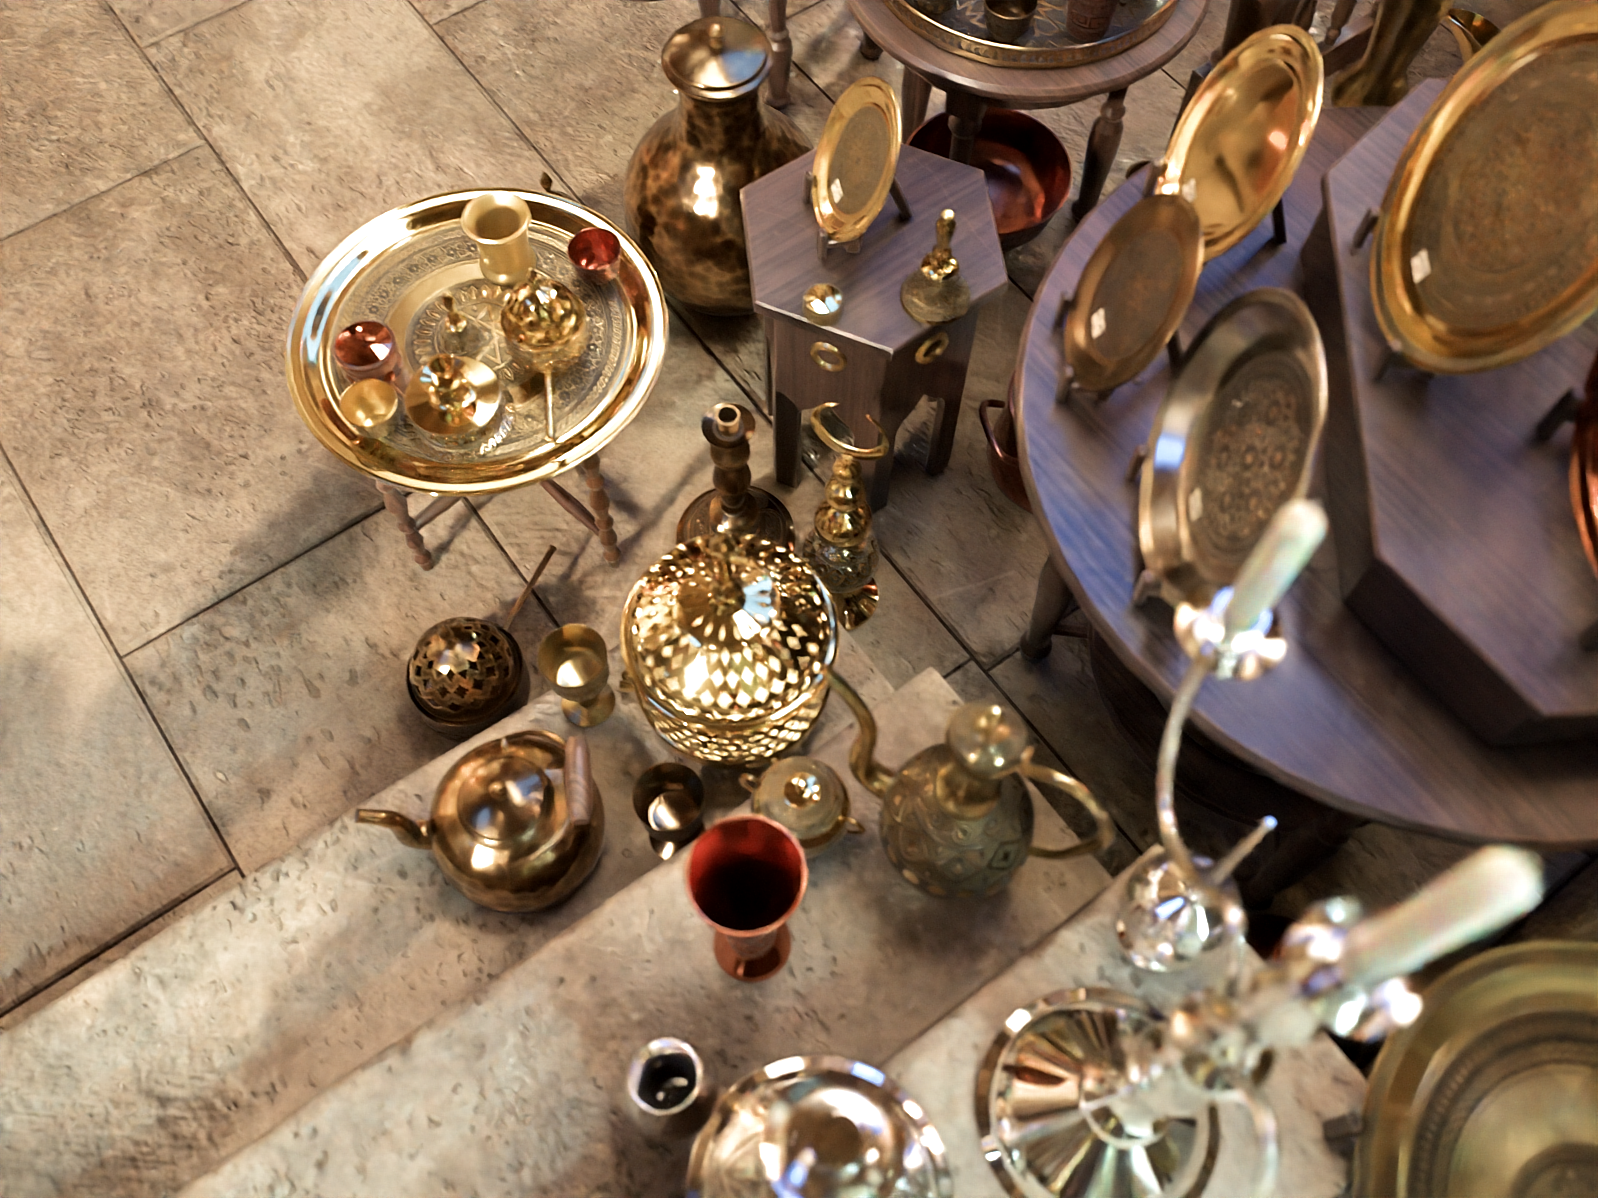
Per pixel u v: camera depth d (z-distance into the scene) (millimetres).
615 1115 1287
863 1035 1321
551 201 1737
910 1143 1102
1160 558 1170
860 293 1590
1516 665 1060
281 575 1894
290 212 2179
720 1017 1327
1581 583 1092
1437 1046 1049
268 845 1725
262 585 1886
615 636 1857
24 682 1820
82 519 1930
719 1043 1317
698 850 1150
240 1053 1462
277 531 1924
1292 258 1363
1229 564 1099
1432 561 1100
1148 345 1176
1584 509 1089
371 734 1792
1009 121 2125
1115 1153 1063
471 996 1342
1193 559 1153
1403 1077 1068
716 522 1846
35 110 2270
